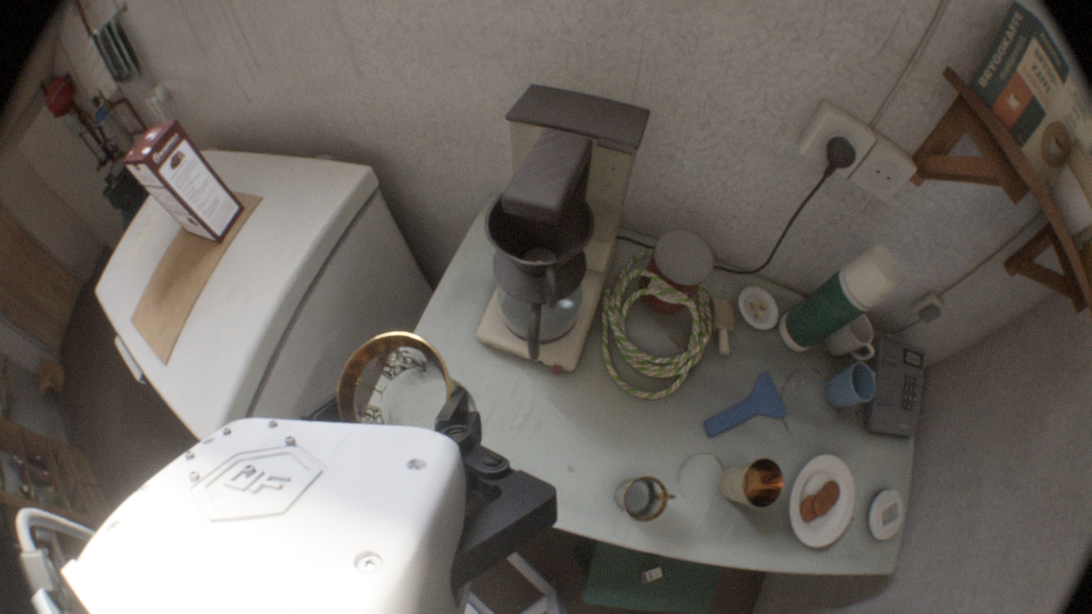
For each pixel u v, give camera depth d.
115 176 0.887
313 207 0.577
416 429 0.102
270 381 0.518
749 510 0.491
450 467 0.088
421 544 0.060
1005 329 0.365
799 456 0.525
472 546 0.080
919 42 0.165
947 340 0.532
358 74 0.518
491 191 0.750
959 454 0.437
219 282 0.510
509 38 0.410
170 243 0.551
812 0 0.213
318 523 0.056
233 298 0.497
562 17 0.361
